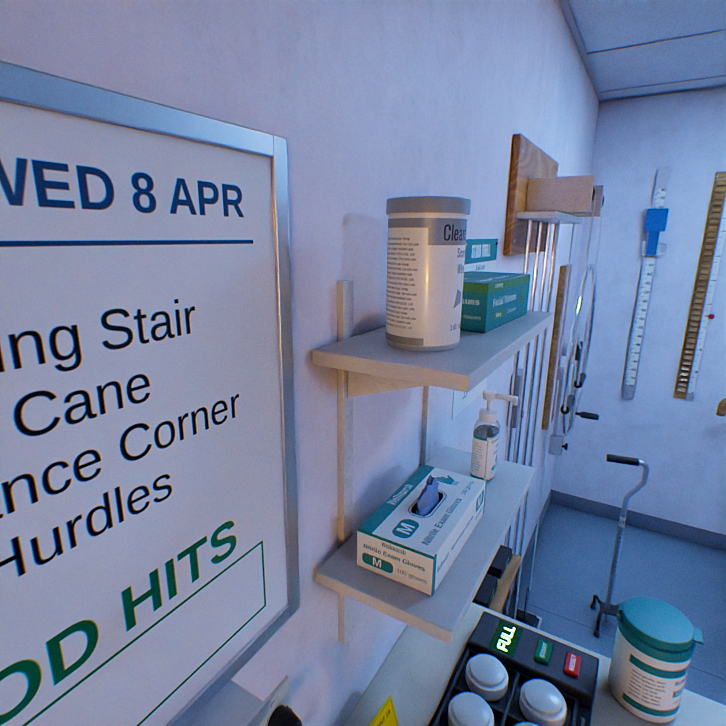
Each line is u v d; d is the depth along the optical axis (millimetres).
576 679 906
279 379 550
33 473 332
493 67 1063
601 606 2212
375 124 674
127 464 395
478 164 1068
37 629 350
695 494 2775
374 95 661
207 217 430
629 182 2613
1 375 307
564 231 2210
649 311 2696
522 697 867
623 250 2698
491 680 888
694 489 2772
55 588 357
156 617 444
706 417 2663
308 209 572
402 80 722
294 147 535
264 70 480
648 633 845
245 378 502
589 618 2258
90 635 388
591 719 877
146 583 429
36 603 347
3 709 337
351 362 567
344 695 853
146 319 391
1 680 333
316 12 535
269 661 635
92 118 330
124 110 347
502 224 1302
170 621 460
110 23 346
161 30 380
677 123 2450
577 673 909
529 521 2562
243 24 450
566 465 3130
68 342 340
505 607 2136
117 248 362
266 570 581
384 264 755
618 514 3022
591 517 3073
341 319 654
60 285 330
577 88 1983
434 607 615
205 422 462
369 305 732
